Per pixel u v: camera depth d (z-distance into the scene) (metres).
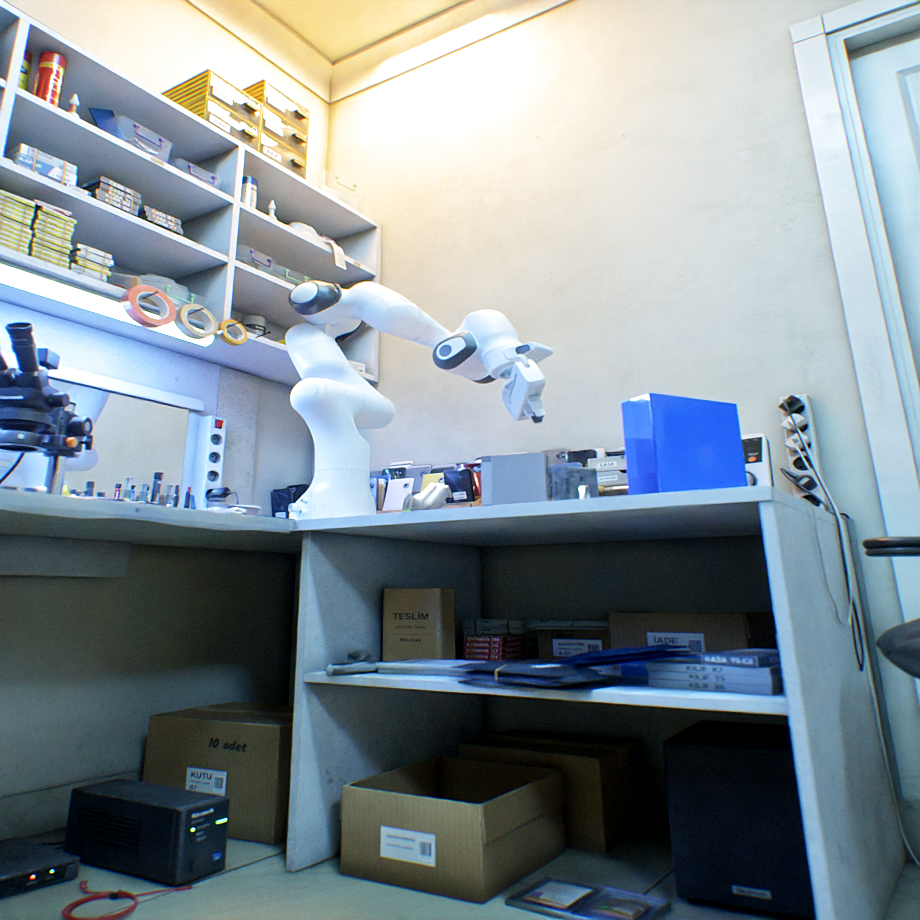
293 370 2.204
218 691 1.952
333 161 2.719
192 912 1.152
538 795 1.365
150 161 1.788
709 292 1.850
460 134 2.427
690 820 1.186
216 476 2.025
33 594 1.627
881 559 1.515
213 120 1.993
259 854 1.410
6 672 1.555
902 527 1.497
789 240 1.781
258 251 2.253
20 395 1.373
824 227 1.747
